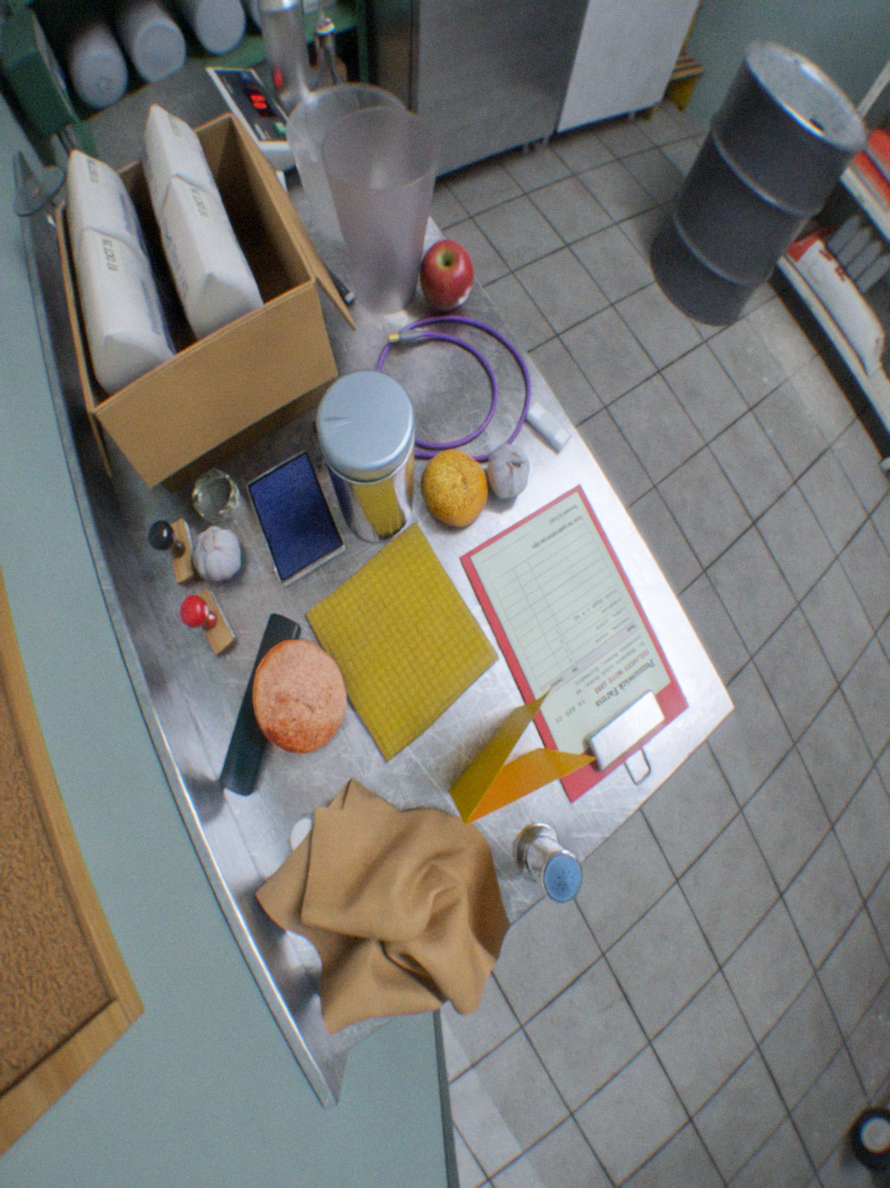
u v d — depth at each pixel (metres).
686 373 1.576
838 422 1.595
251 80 0.588
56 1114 0.133
